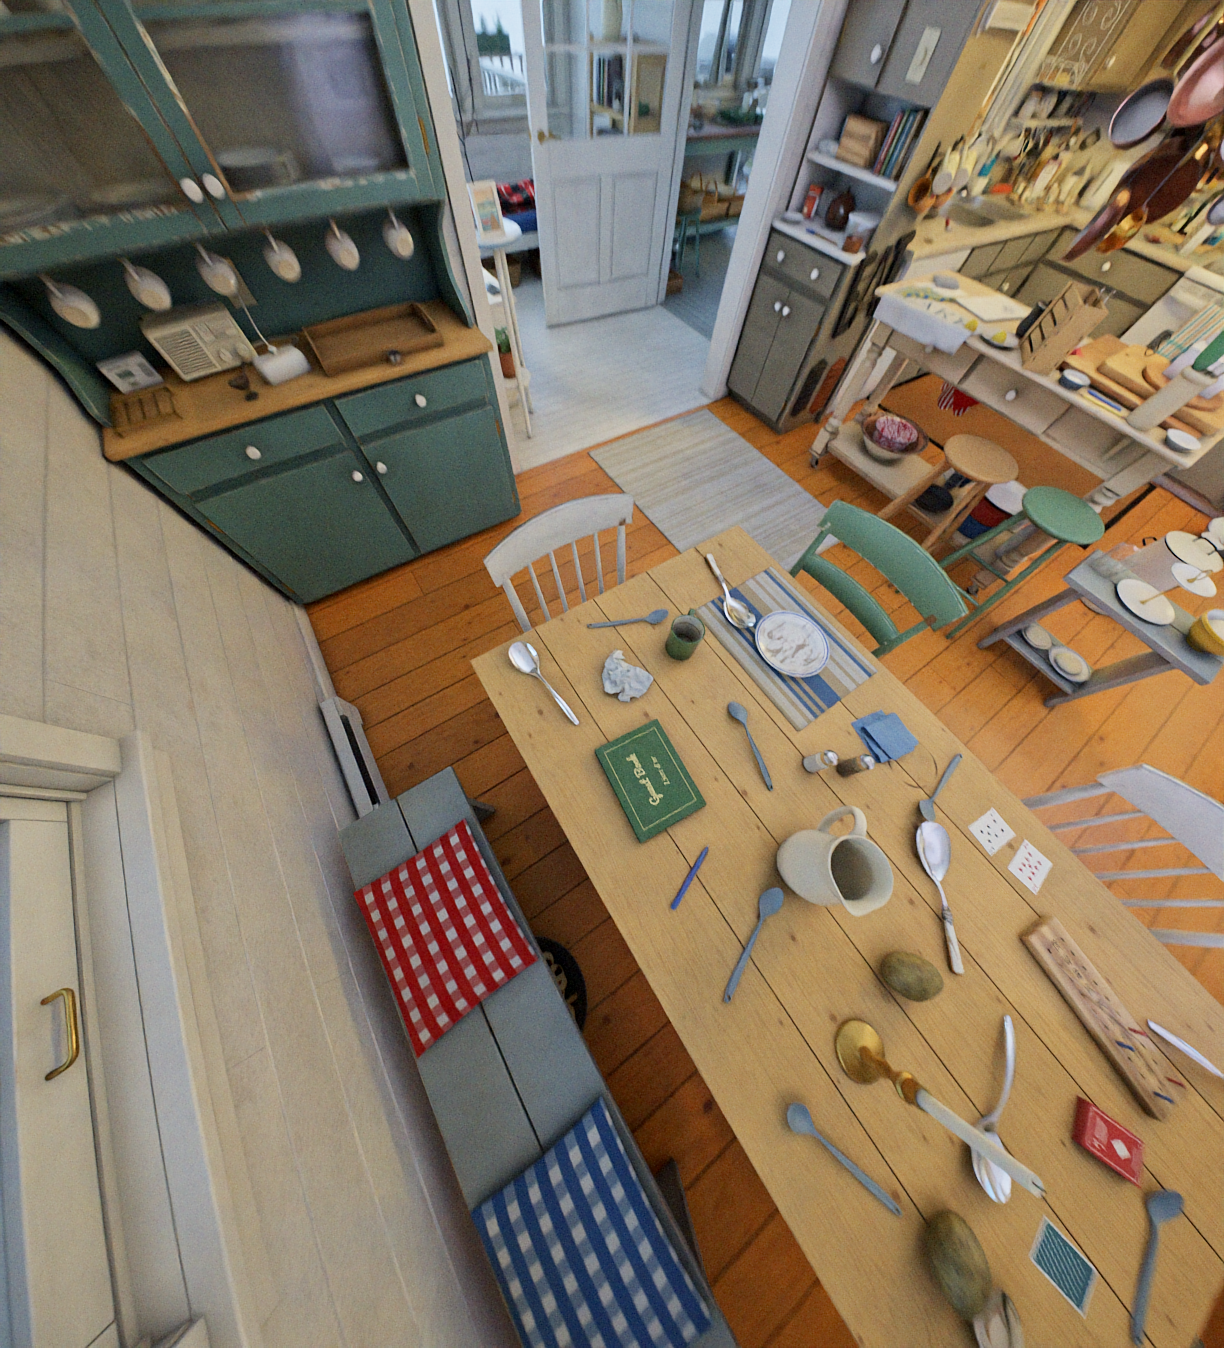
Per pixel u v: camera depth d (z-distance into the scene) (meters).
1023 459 2.607
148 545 1.012
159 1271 0.399
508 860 1.387
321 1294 0.503
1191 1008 0.658
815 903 0.643
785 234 1.919
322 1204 0.569
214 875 0.706
